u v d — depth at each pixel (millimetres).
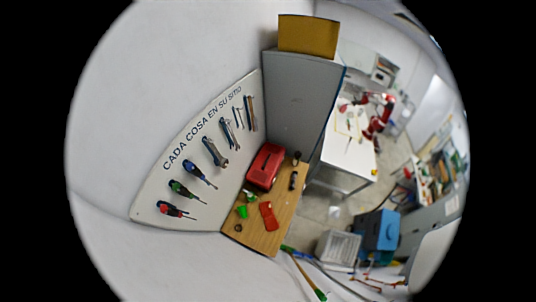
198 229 543
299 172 1107
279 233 828
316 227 1561
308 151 1114
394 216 824
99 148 85
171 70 217
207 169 511
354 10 740
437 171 728
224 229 848
